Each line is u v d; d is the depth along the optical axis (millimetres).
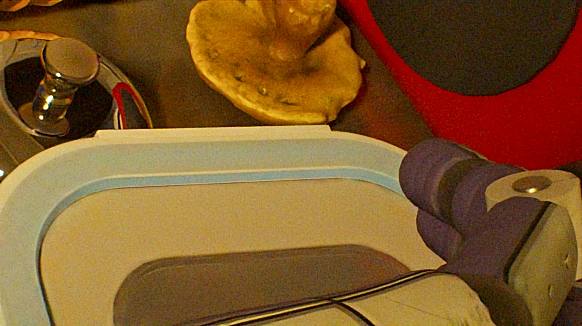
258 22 444
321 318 172
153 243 293
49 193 287
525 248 194
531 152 426
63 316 274
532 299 188
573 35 404
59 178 291
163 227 297
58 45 343
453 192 229
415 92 458
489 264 189
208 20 437
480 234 199
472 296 179
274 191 315
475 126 441
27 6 428
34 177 288
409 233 324
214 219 304
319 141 327
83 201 293
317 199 319
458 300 177
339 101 436
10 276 272
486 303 181
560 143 416
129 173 299
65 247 284
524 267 189
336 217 318
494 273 188
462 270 190
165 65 437
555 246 199
